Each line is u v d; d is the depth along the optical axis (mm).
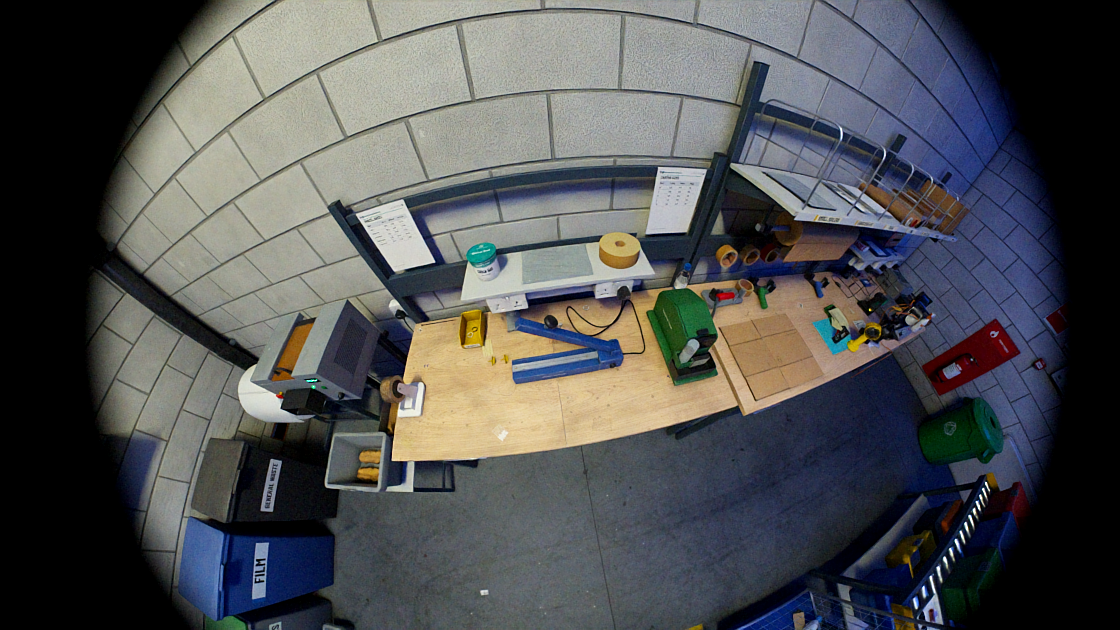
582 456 1615
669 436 1673
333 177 581
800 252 831
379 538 1183
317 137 464
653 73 545
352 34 297
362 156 569
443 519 1324
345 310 814
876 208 644
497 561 1191
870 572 694
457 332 1156
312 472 1149
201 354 743
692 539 1246
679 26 428
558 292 953
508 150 694
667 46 478
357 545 1121
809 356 1017
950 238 730
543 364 974
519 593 1076
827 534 1090
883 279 1341
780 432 1611
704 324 914
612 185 866
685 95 605
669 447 1626
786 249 1096
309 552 864
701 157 792
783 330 1116
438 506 1373
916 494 917
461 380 1008
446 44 402
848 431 1522
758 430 1642
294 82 317
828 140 699
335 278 906
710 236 1063
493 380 1010
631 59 510
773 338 1089
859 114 573
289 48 243
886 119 556
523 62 487
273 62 245
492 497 1438
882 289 1355
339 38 290
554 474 1541
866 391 1714
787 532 1169
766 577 1017
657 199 868
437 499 1401
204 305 688
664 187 828
